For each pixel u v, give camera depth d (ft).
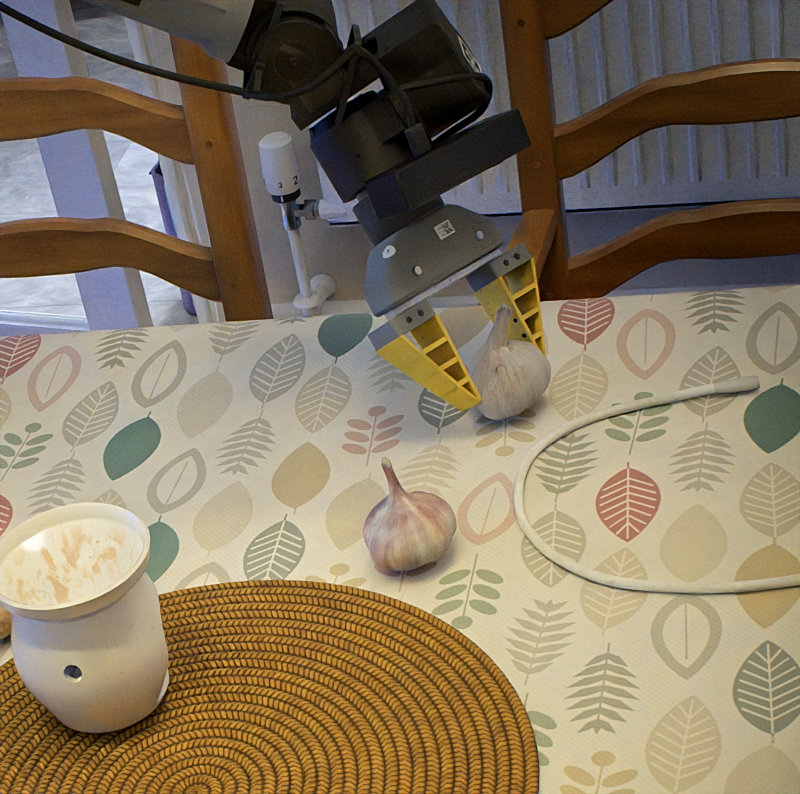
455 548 4.129
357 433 4.523
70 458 4.702
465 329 4.738
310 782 3.669
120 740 3.877
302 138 8.753
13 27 8.252
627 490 4.151
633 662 3.752
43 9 8.125
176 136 5.478
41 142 8.571
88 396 4.890
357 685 3.844
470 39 7.974
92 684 3.758
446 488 4.292
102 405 4.847
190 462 4.580
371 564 4.149
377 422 4.538
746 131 7.889
